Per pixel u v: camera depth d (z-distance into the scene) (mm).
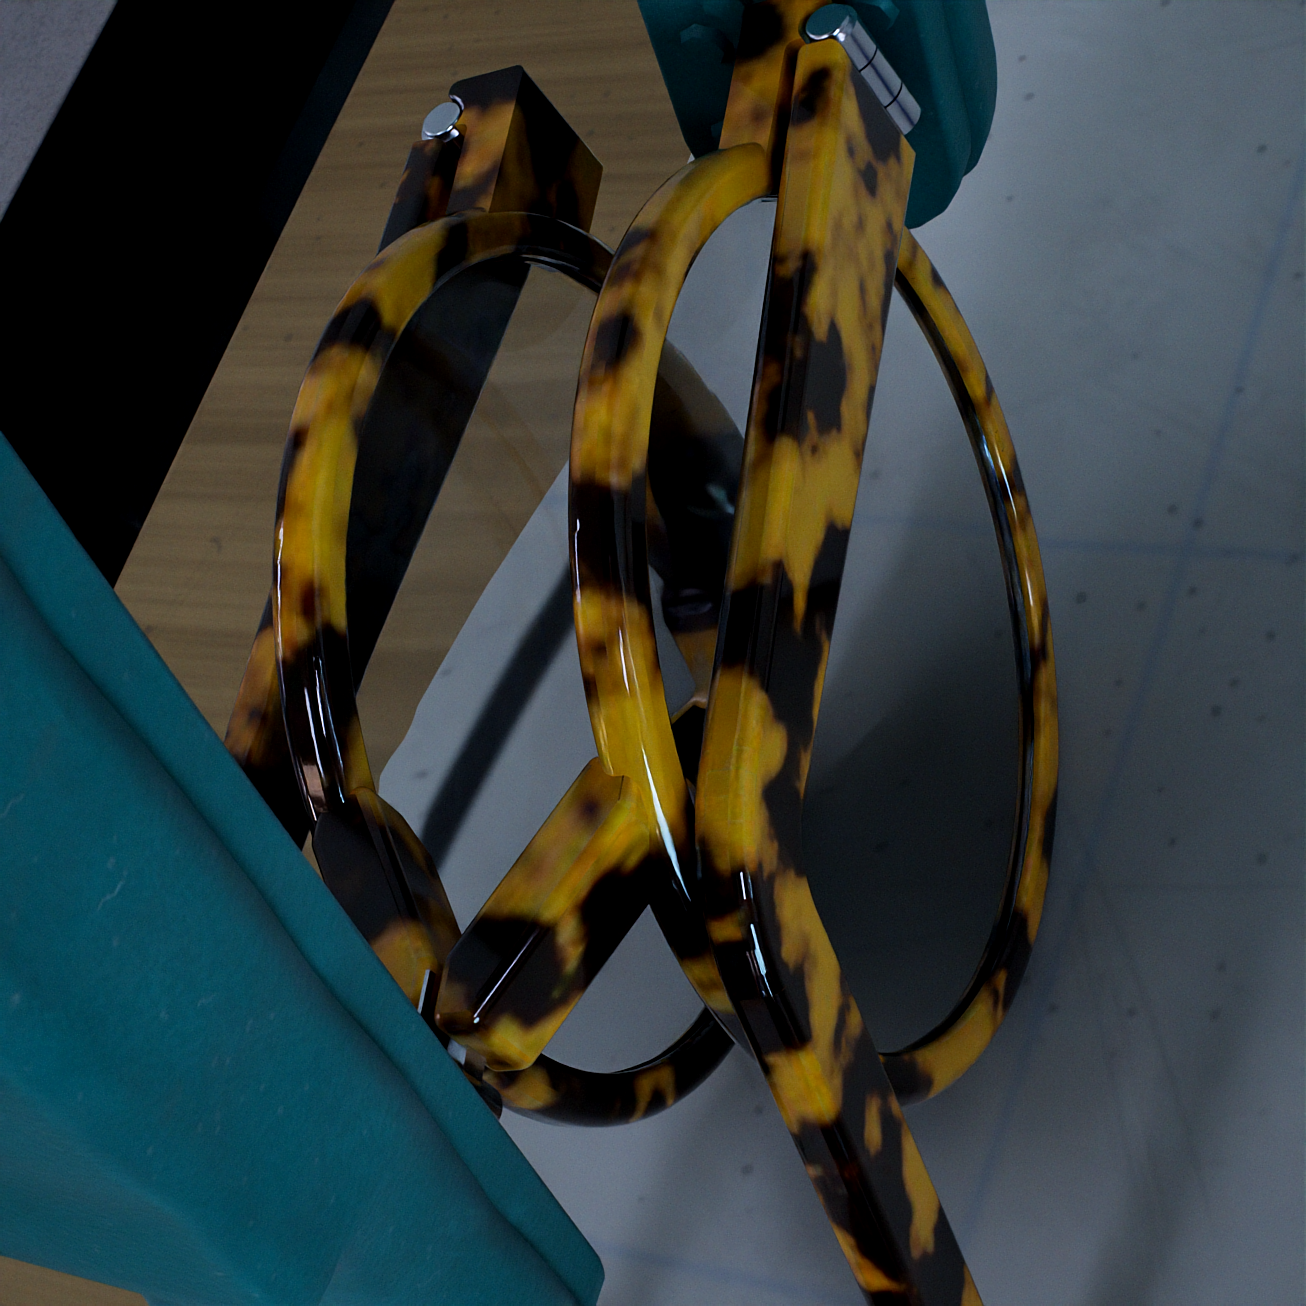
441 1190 121
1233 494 184
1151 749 177
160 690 94
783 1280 171
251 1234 106
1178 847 173
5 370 312
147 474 399
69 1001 90
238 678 220
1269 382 187
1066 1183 165
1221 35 204
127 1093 95
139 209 326
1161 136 202
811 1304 170
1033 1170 167
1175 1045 167
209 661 222
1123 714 180
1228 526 183
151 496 400
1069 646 184
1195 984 168
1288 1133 160
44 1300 199
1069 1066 169
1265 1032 164
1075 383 194
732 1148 178
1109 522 187
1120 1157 165
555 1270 137
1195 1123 163
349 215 241
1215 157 198
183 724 96
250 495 230
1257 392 187
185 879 95
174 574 229
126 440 328
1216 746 175
